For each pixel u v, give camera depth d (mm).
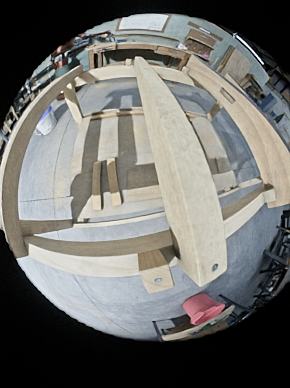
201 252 66
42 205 421
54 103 707
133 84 1119
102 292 329
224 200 817
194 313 217
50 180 506
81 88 910
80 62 487
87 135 517
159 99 113
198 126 771
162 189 130
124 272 92
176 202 92
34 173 447
